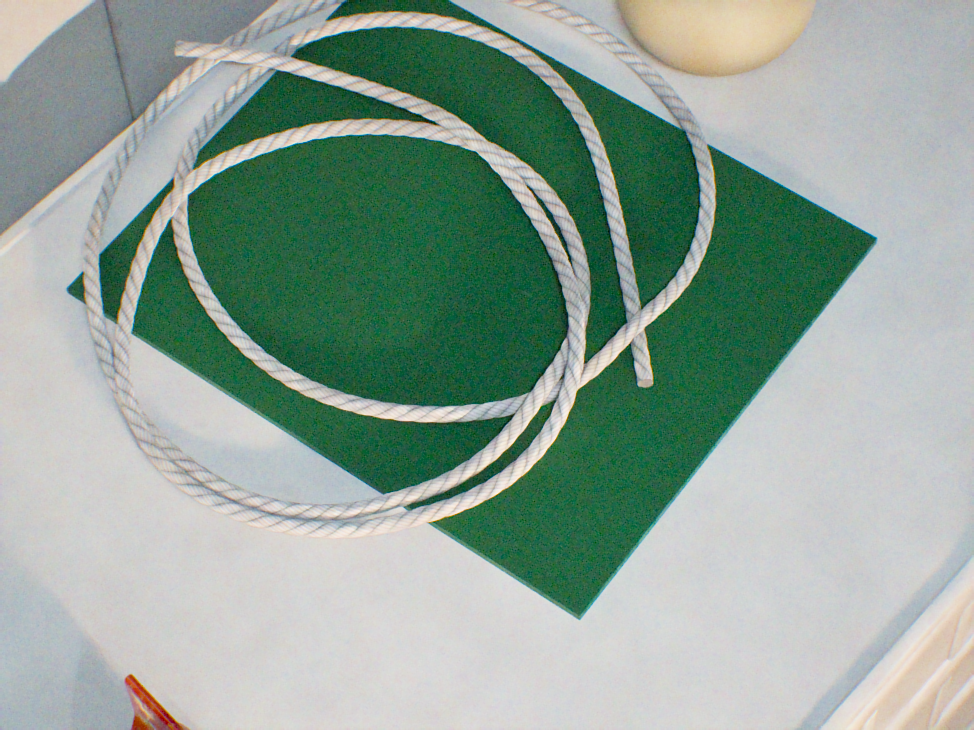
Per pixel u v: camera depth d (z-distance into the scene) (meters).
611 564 0.990
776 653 0.973
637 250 1.065
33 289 1.068
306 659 0.976
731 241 1.066
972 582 0.987
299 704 0.967
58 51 1.153
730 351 1.038
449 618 0.984
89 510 1.012
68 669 0.977
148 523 1.009
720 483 1.011
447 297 1.055
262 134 1.101
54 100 1.173
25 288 1.068
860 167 1.089
